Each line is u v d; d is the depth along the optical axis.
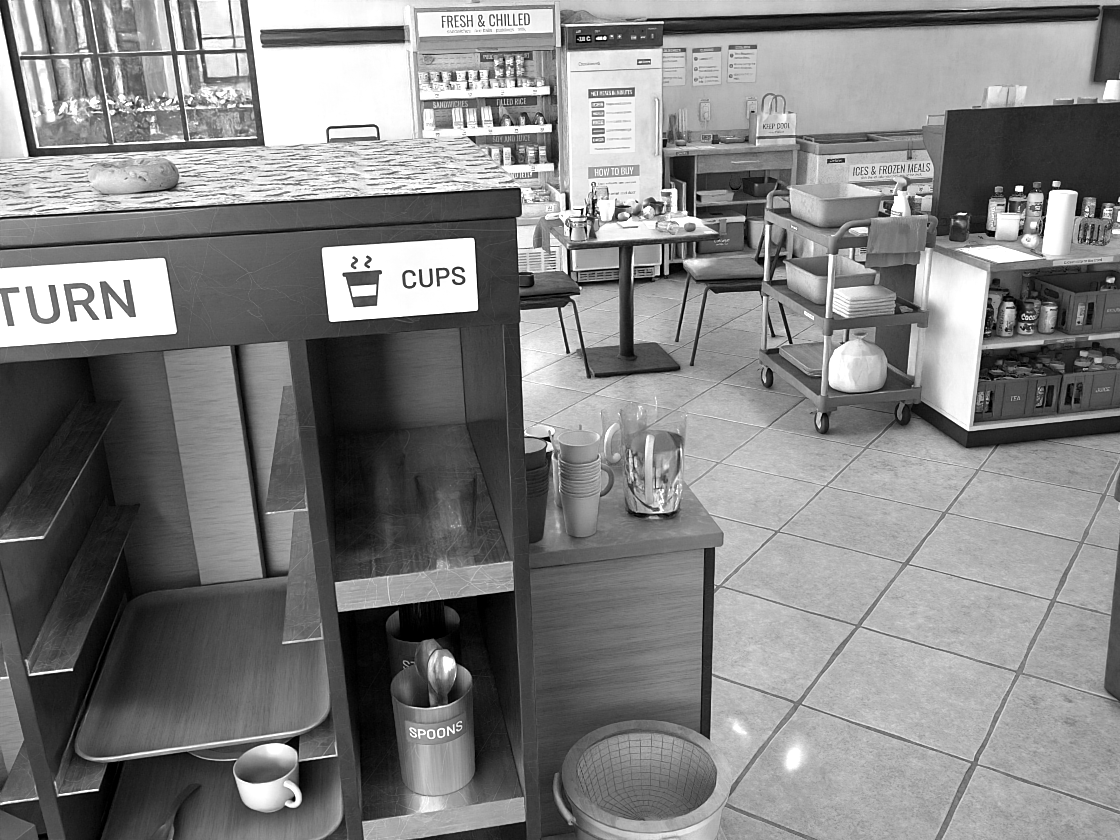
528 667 1.267
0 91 6.708
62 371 1.388
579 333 5.292
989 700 2.802
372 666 1.627
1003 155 4.565
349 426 1.630
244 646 1.479
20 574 1.157
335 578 1.210
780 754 2.621
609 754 1.831
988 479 4.106
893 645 3.056
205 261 1.029
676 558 1.869
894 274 5.019
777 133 7.195
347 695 1.239
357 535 1.308
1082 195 4.702
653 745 1.859
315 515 1.150
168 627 1.531
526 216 6.940
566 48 6.628
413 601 1.210
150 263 1.018
